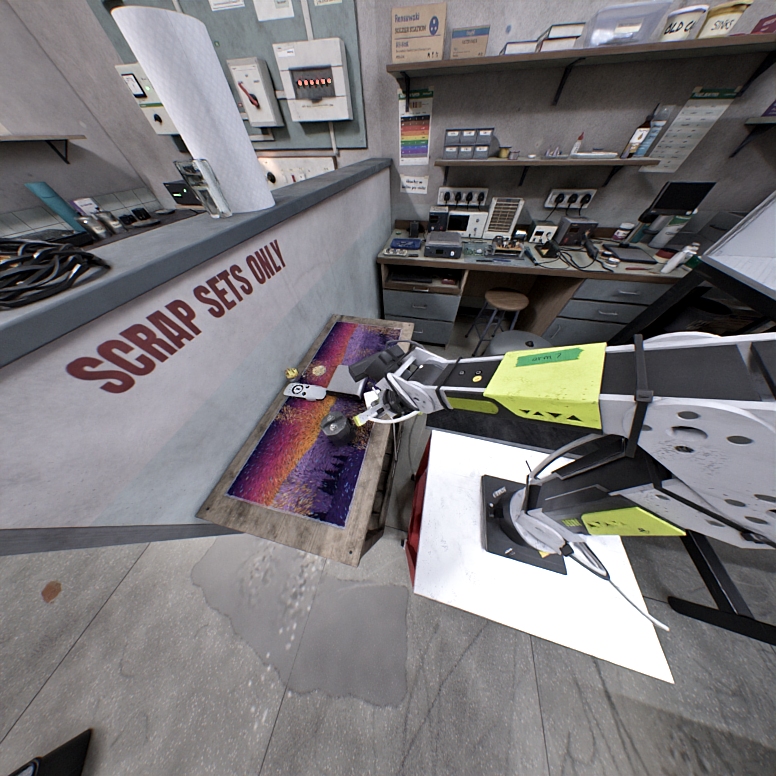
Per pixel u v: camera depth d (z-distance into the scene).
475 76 0.999
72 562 0.923
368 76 1.065
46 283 0.246
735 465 0.097
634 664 0.296
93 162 1.465
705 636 0.755
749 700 0.670
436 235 1.234
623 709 0.664
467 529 0.400
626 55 0.807
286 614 0.810
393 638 0.767
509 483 0.437
